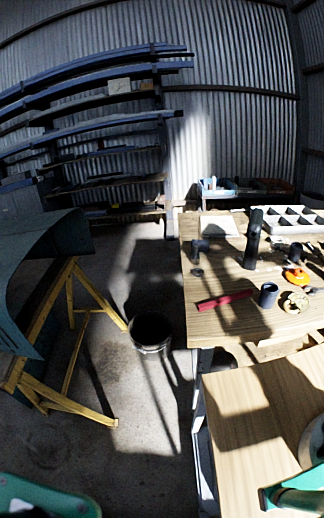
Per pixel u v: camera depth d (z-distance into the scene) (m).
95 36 1.639
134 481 0.575
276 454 0.197
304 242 0.668
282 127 2.220
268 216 0.809
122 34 1.647
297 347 0.852
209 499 0.402
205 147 2.514
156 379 1.096
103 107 2.245
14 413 0.836
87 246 1.037
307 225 0.749
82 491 0.499
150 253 2.328
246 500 0.139
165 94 2.140
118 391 1.037
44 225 0.656
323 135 1.826
